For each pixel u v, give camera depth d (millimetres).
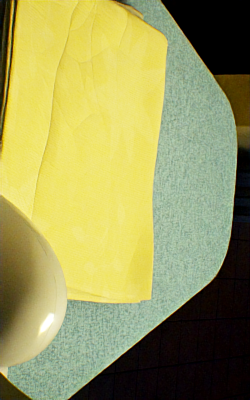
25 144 441
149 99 531
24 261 310
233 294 2969
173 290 601
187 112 605
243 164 1050
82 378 517
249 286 3072
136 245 529
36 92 447
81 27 474
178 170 599
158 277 583
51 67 456
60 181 467
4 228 315
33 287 309
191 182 615
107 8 486
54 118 460
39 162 451
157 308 584
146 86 529
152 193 545
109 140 503
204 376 2822
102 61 494
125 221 521
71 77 470
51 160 459
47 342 319
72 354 507
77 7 467
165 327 2600
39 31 446
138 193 531
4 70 428
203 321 2798
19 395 155
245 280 3042
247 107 791
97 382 2318
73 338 507
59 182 466
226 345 2943
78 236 482
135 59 520
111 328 540
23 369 471
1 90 427
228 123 658
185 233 611
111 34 496
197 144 619
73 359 508
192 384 2757
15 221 320
